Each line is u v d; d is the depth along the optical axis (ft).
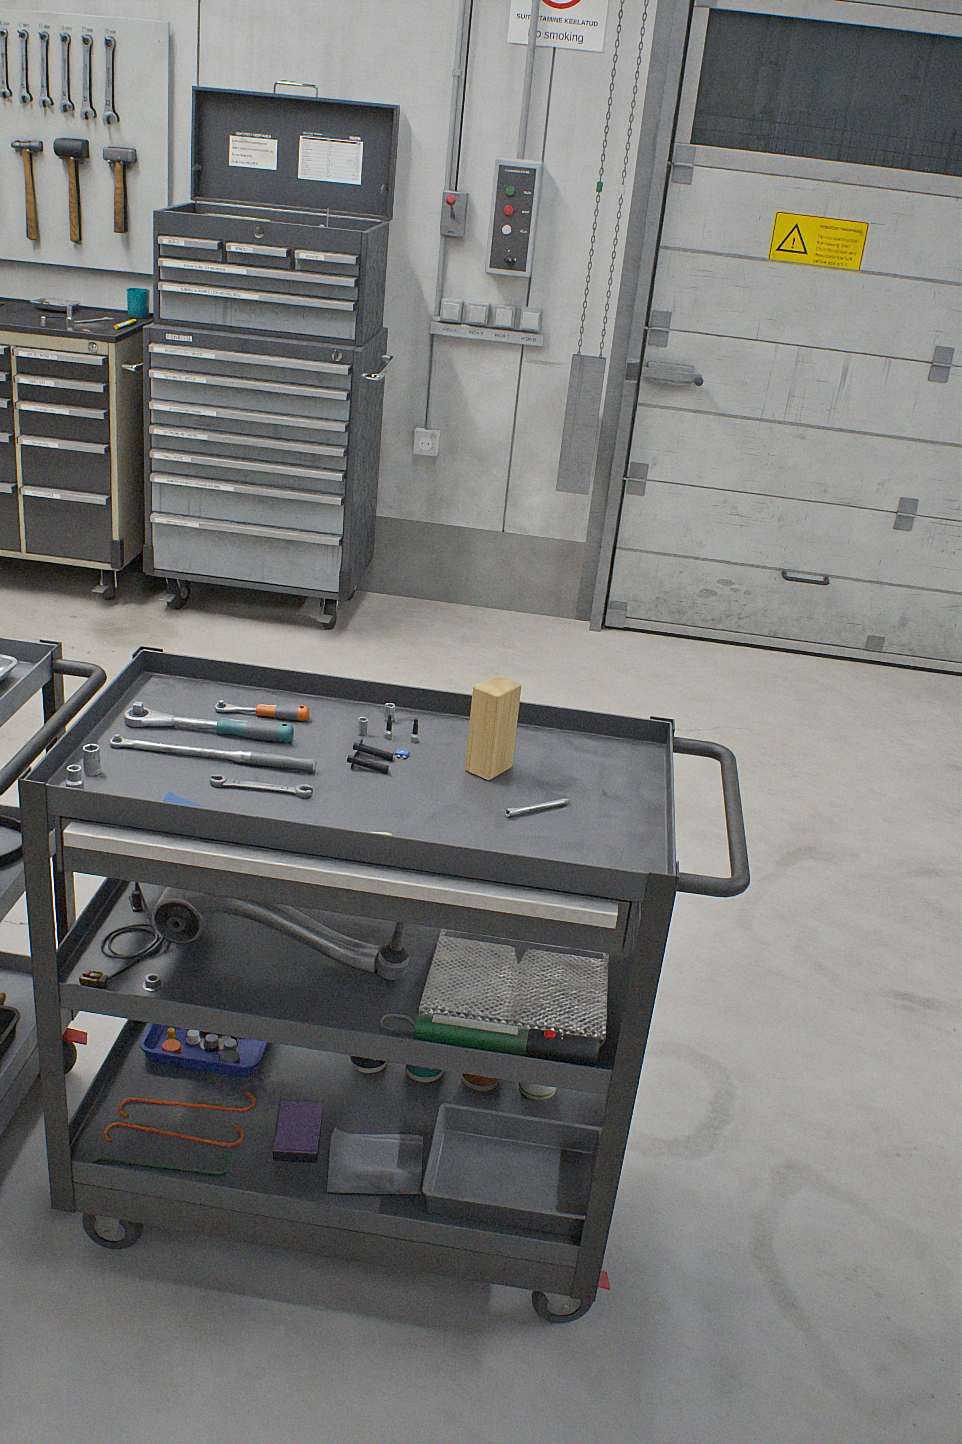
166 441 13.815
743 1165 7.939
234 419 13.624
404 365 14.786
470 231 14.077
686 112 13.152
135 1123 6.896
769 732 13.514
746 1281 7.138
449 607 15.815
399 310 14.530
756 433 14.458
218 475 13.908
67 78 13.783
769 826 11.747
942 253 13.421
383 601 15.789
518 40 13.199
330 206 14.048
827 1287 7.145
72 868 5.682
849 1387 6.571
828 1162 8.023
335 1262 7.003
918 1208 7.735
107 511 14.237
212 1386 6.254
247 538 14.176
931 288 13.582
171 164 14.141
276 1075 7.336
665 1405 6.393
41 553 14.549
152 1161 6.669
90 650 13.747
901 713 14.268
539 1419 6.263
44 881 5.711
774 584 15.174
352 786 6.003
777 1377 6.593
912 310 13.700
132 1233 6.830
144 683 6.759
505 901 5.374
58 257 14.624
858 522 14.742
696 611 15.432
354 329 13.287
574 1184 6.801
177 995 6.167
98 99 13.842
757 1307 6.984
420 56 13.384
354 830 5.418
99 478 14.084
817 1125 8.314
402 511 15.530
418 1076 7.389
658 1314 6.889
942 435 14.215
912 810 12.274
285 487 13.897
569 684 14.120
